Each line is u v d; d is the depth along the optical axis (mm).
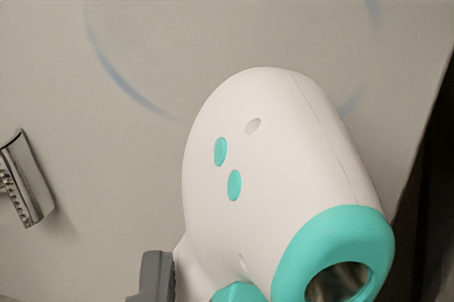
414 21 289
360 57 302
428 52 294
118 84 340
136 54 331
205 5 310
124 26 325
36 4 332
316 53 307
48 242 402
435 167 517
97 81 343
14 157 355
